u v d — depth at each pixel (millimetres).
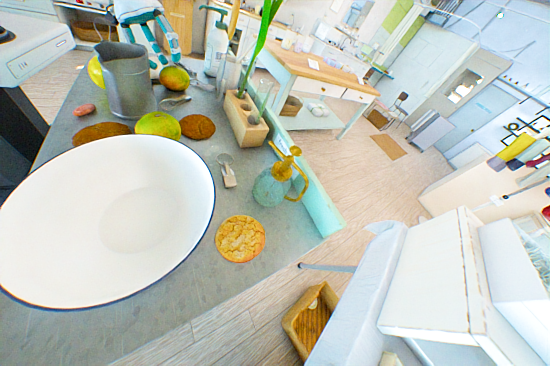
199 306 184
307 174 337
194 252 222
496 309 194
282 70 1127
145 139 237
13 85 316
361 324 289
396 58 4793
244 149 398
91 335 133
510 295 189
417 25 4028
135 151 240
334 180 1655
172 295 181
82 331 132
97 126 271
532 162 1047
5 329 112
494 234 289
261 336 681
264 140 449
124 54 287
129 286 149
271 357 642
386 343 274
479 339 168
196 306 183
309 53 1653
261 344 661
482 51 3238
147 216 225
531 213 1255
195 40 2269
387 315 291
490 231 302
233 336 647
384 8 3210
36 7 1072
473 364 272
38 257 131
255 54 364
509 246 246
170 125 287
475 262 250
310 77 1104
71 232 166
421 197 2039
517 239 245
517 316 179
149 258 188
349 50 3766
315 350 304
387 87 5161
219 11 444
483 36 3358
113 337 139
